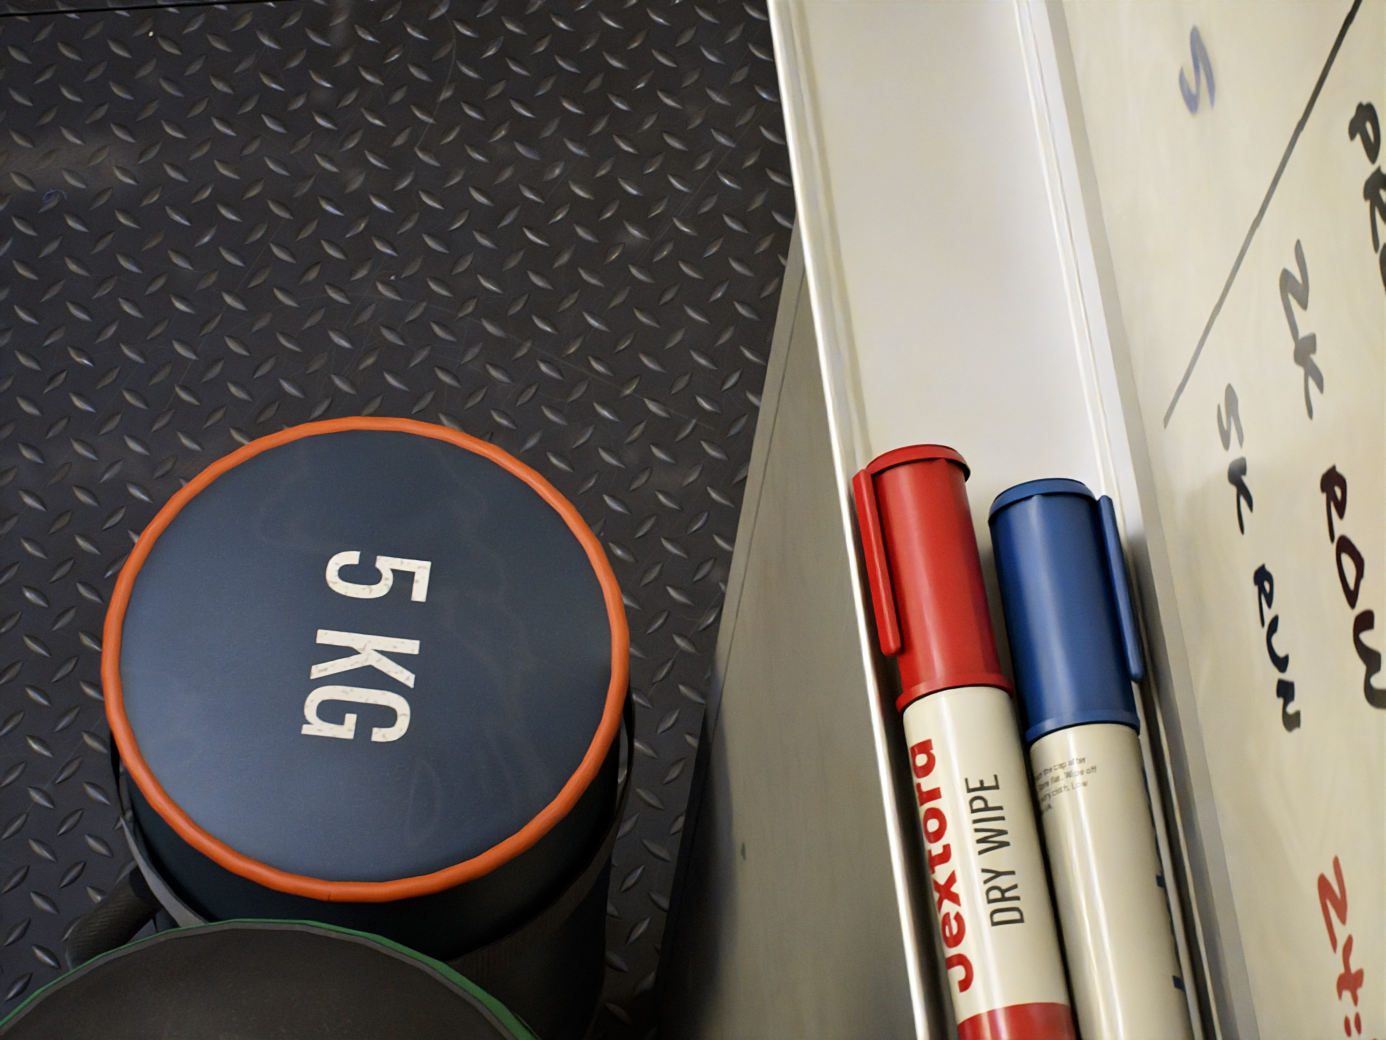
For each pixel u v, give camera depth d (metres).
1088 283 0.537
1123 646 0.507
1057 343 0.544
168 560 1.248
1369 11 0.393
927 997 0.487
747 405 1.856
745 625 1.168
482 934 1.273
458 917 1.243
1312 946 0.447
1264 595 0.457
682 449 1.841
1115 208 0.527
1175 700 0.500
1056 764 0.495
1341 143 0.407
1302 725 0.443
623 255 1.893
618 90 1.941
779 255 1.900
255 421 1.830
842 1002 0.990
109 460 1.814
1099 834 0.489
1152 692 0.513
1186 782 0.497
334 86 1.928
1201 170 0.474
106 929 1.340
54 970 1.687
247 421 1.830
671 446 1.841
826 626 0.964
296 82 1.928
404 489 1.268
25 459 1.811
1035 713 0.502
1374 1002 0.420
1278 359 0.442
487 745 1.225
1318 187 0.418
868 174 0.556
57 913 1.700
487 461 1.278
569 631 1.247
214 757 1.215
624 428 1.844
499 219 1.897
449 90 1.933
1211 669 0.489
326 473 1.269
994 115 0.563
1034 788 0.502
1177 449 0.499
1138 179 0.511
